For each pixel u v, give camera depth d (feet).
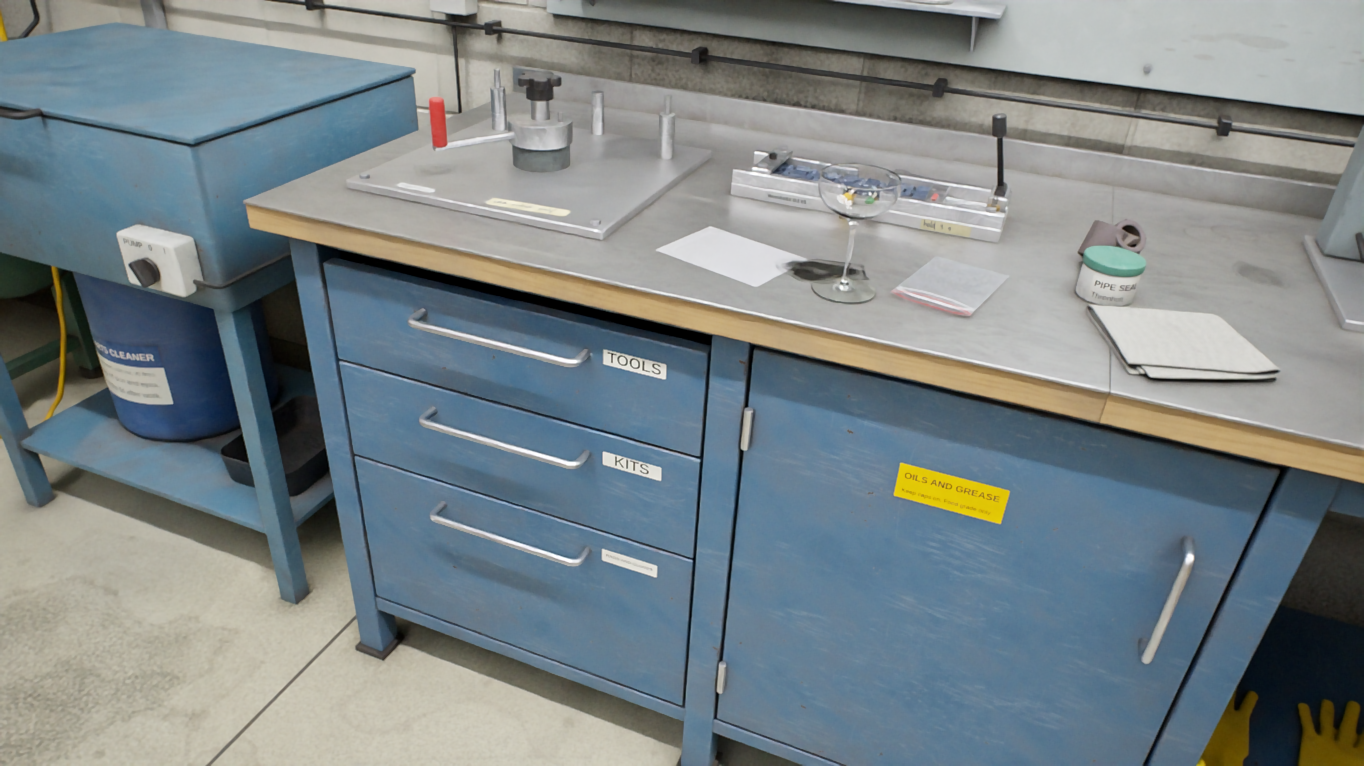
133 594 6.193
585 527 4.634
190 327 6.301
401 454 4.894
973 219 4.298
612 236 4.159
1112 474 3.441
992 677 4.094
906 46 5.196
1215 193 4.948
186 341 6.327
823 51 5.449
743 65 5.665
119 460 6.491
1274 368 3.257
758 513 4.165
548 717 5.503
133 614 6.042
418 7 6.322
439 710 5.509
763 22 5.431
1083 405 3.257
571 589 4.881
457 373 4.468
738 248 4.108
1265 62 4.603
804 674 4.523
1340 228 4.174
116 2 7.308
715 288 3.741
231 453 6.372
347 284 4.470
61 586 6.225
